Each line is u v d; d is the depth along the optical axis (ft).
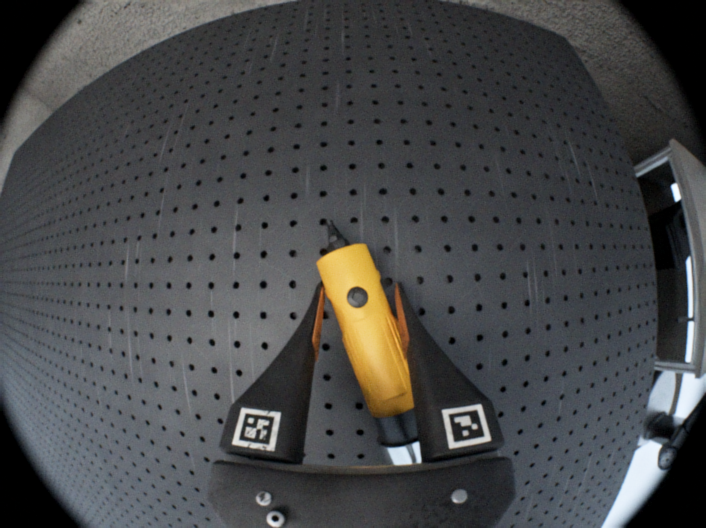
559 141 0.741
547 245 0.690
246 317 0.692
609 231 0.686
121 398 0.662
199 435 0.643
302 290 0.697
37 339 0.704
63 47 0.928
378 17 0.854
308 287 0.698
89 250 0.748
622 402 0.585
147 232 0.742
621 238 0.680
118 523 0.544
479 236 0.701
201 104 0.809
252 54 0.840
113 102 0.872
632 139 2.584
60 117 0.936
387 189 0.728
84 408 0.653
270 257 0.713
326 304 0.690
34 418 0.630
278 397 0.350
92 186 0.793
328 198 0.730
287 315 0.689
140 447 0.632
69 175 0.822
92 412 0.651
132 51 1.579
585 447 0.573
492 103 0.767
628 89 1.664
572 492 0.539
